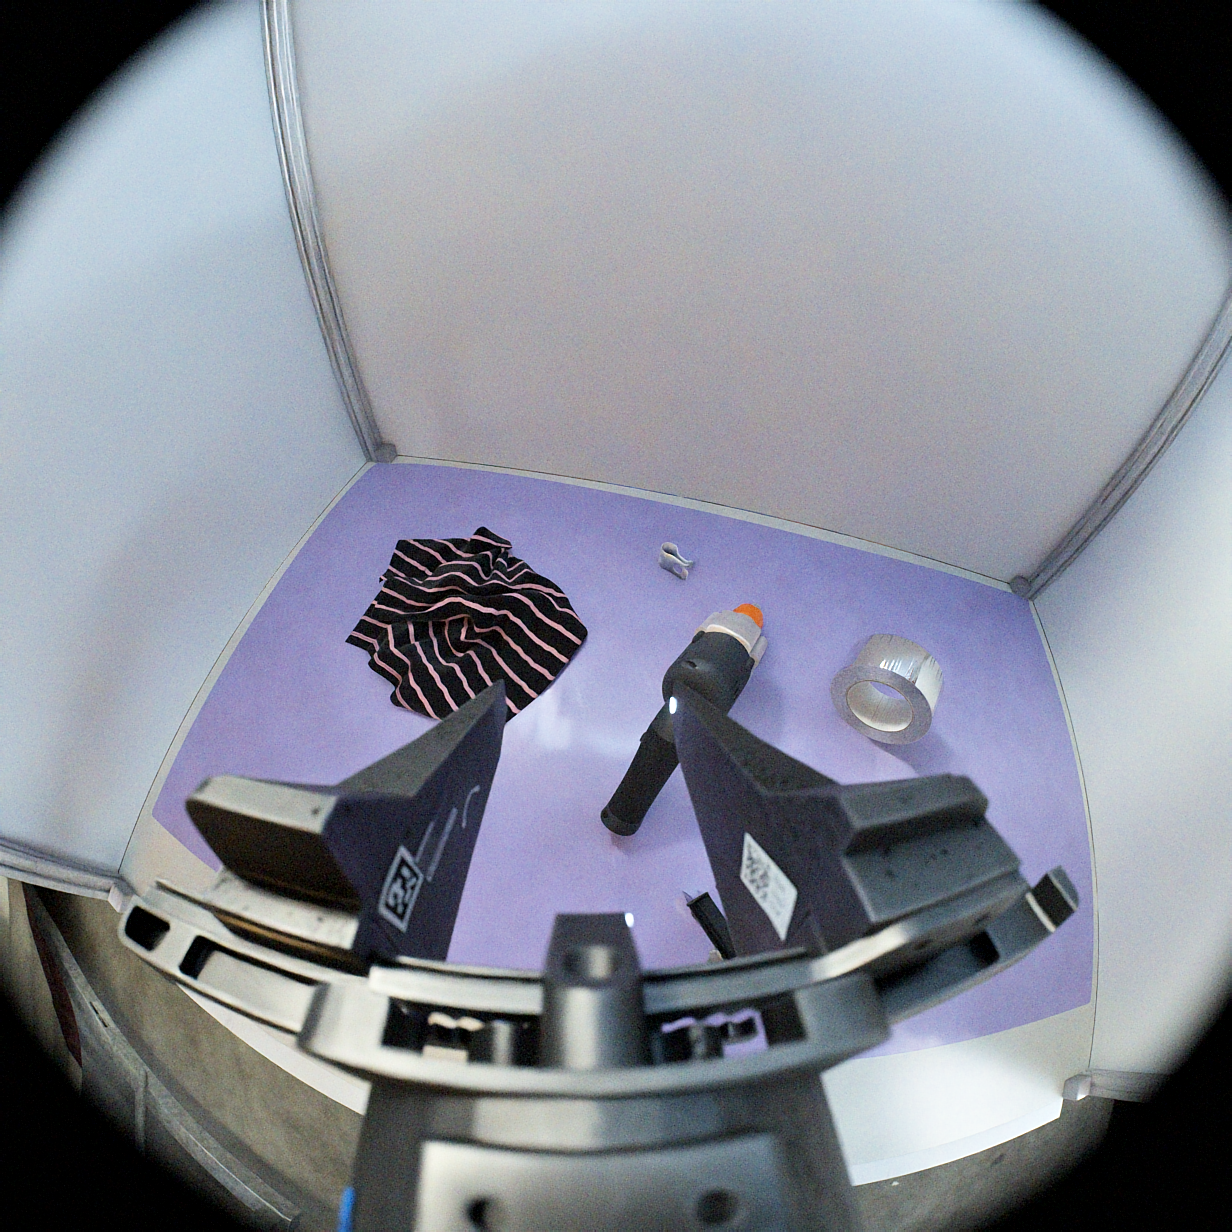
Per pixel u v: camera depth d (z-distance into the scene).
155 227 0.186
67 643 0.225
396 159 0.317
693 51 0.203
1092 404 0.336
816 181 0.288
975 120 0.168
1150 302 0.196
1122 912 0.233
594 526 0.628
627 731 0.449
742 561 0.602
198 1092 0.360
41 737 0.185
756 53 0.192
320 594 0.531
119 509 0.275
